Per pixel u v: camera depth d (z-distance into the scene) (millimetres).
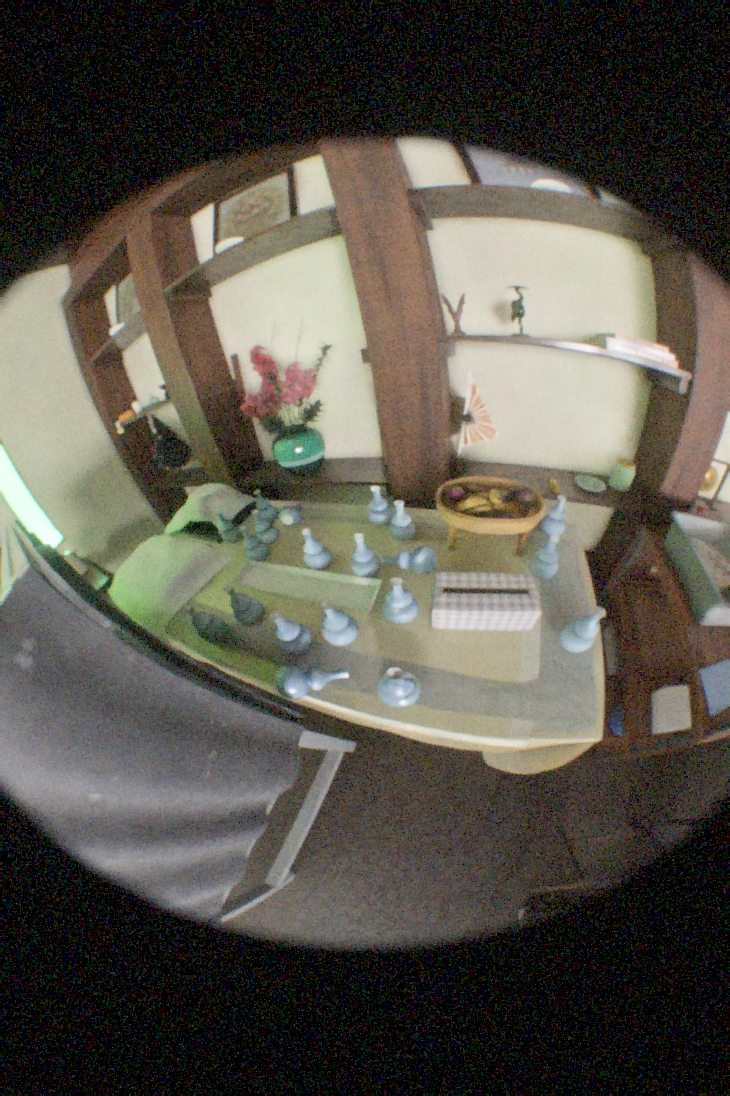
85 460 1285
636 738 429
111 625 796
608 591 934
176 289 603
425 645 628
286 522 1050
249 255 533
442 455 922
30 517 979
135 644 747
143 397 1389
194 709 251
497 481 841
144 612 805
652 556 619
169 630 745
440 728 461
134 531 1805
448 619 619
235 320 897
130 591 890
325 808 741
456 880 363
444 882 364
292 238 475
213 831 198
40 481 981
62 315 566
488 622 603
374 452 1303
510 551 819
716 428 389
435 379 725
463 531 924
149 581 909
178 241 428
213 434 1161
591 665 485
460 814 652
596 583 1101
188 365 895
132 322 719
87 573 1165
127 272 569
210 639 667
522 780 715
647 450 717
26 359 524
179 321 738
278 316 862
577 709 415
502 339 567
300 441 1105
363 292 554
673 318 285
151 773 151
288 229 400
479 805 670
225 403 1171
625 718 498
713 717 202
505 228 350
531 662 536
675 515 555
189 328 803
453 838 559
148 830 110
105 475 1474
